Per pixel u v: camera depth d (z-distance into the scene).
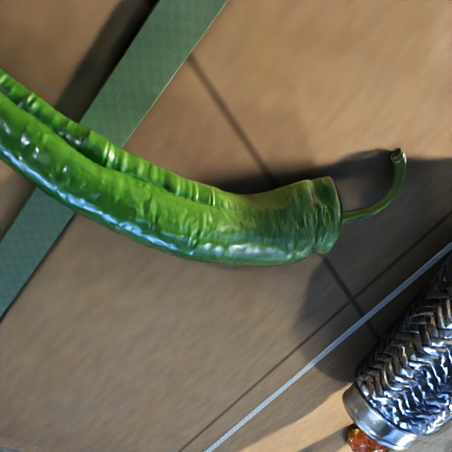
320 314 0.257
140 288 0.195
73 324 0.196
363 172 0.192
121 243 0.175
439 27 0.157
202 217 0.144
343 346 0.292
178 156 0.157
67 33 0.120
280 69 0.148
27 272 0.167
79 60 0.126
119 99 0.135
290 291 0.232
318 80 0.155
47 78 0.126
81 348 0.208
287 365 0.284
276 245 0.164
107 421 0.259
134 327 0.211
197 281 0.204
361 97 0.166
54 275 0.174
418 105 0.177
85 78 0.130
